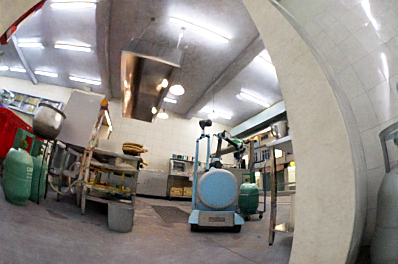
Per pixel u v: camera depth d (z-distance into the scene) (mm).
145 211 1989
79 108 1528
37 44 1887
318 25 857
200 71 3629
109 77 3782
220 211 1325
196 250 796
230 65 3315
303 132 380
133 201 1295
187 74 3760
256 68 3328
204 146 5814
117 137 4506
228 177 1422
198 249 816
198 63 3367
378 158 415
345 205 204
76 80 3769
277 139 1107
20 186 487
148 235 985
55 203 965
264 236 1032
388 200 170
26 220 347
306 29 1002
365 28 409
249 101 4732
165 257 643
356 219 185
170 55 1912
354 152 268
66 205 1077
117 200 1318
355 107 614
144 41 1809
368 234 292
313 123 352
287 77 468
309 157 344
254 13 723
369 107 510
